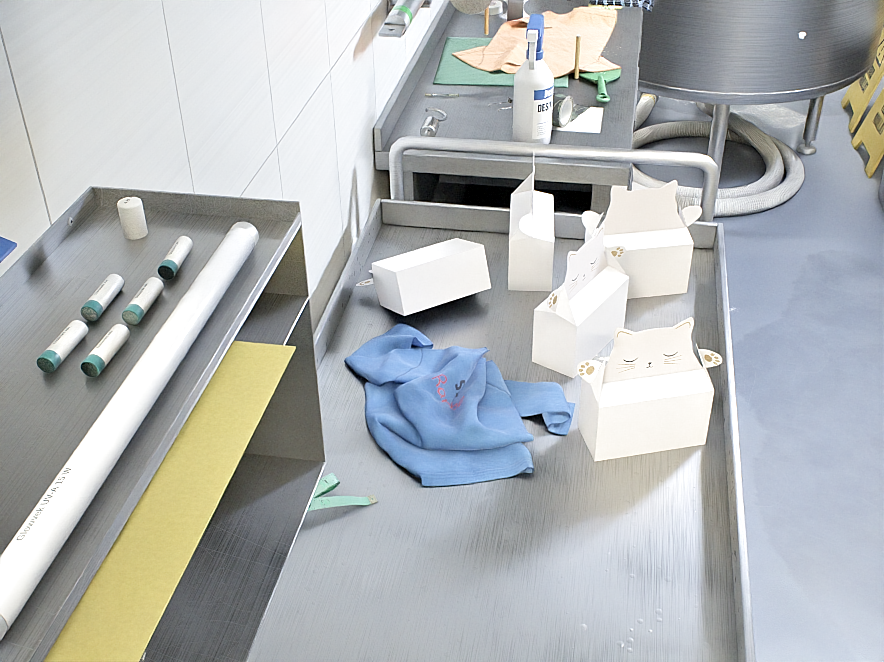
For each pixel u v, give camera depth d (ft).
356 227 6.560
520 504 4.499
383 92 6.963
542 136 6.780
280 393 3.547
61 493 2.084
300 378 3.495
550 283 5.781
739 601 3.931
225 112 4.243
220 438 2.736
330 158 5.833
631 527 4.382
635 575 4.176
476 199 9.212
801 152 13.142
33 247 2.920
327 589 4.143
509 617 4.019
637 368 4.597
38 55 2.876
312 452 3.676
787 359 9.647
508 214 6.237
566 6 9.156
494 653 3.888
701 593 4.099
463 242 5.720
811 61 10.423
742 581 3.936
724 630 3.957
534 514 4.450
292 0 4.951
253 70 4.517
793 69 10.419
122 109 3.376
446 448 4.721
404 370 5.151
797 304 10.387
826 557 7.675
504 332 5.508
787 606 7.310
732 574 4.173
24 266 2.884
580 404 4.804
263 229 3.115
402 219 6.385
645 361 4.583
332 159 5.875
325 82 5.607
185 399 2.404
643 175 12.293
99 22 3.186
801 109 14.264
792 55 10.330
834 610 7.279
